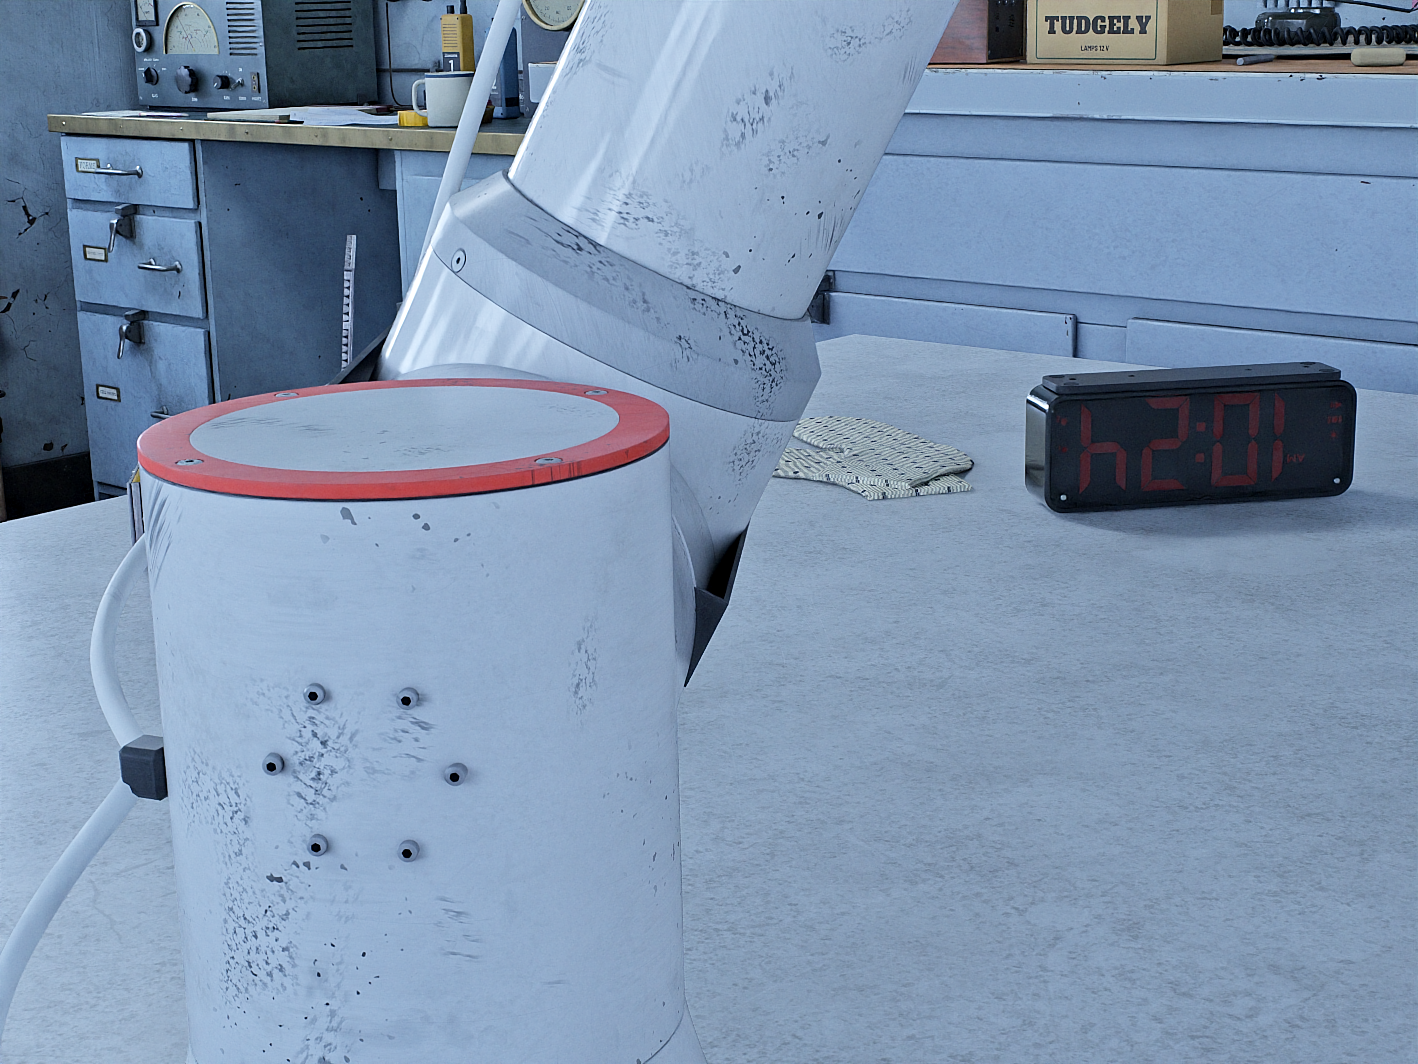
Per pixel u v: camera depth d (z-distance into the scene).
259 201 4.143
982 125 2.187
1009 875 0.764
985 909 0.737
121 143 4.172
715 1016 0.665
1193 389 1.260
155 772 0.484
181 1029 0.664
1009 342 2.206
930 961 0.699
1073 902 0.741
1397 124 1.858
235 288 4.132
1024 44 2.270
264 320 4.193
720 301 0.570
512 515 0.435
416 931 0.450
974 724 0.918
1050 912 0.733
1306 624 1.047
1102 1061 0.632
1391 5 2.954
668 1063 0.496
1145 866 0.769
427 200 3.613
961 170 2.204
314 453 0.455
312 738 0.441
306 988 0.457
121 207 4.180
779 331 0.584
